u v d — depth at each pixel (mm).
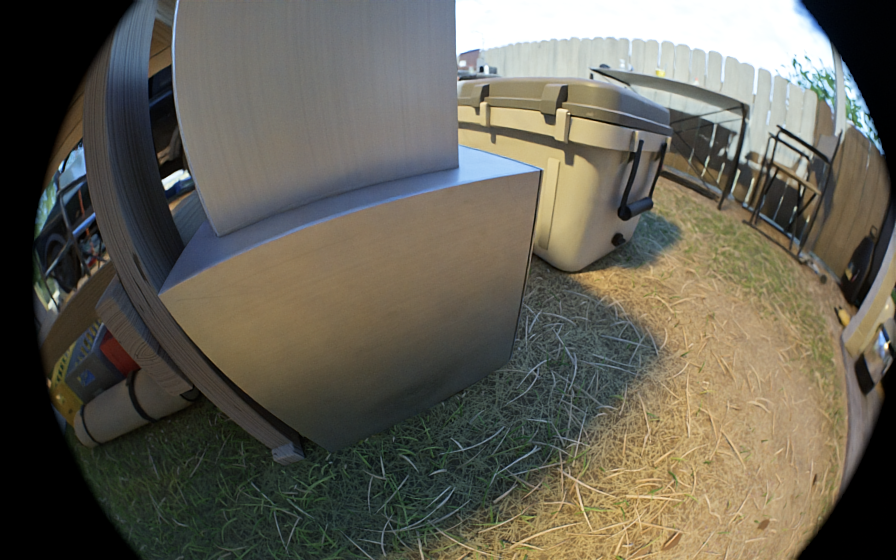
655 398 322
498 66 2800
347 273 160
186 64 52
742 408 259
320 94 120
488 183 184
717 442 231
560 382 367
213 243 123
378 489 243
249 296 125
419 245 181
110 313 65
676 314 463
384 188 169
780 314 399
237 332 129
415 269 191
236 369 139
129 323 82
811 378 217
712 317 444
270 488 210
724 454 210
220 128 94
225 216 125
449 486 251
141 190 90
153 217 111
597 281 554
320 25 90
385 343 216
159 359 112
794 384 235
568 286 543
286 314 147
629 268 592
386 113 151
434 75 149
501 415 331
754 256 638
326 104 126
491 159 230
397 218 159
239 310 124
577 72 2001
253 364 147
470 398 353
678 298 502
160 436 187
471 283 236
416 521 214
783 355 306
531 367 392
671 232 735
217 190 113
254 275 121
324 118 131
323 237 137
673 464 229
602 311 482
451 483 256
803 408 179
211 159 100
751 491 133
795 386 230
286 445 243
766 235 817
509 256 245
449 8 118
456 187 171
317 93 119
